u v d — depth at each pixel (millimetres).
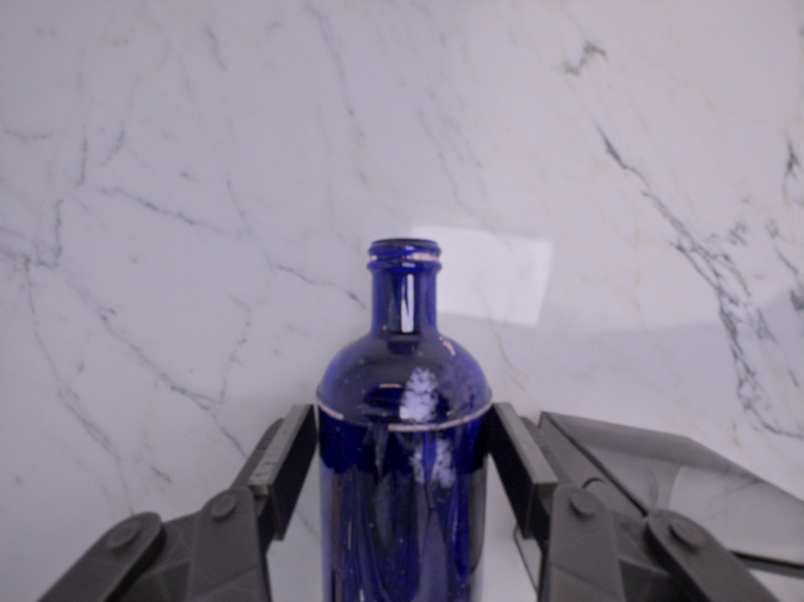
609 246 139
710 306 139
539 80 134
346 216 145
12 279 159
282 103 142
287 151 144
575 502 65
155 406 161
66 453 168
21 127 150
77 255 155
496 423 101
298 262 149
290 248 148
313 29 137
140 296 156
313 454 108
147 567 59
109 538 59
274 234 148
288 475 84
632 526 66
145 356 159
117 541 58
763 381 141
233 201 148
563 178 137
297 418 98
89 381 162
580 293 142
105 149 149
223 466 162
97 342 160
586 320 143
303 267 149
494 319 146
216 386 158
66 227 154
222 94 143
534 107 135
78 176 151
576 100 134
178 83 143
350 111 140
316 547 164
